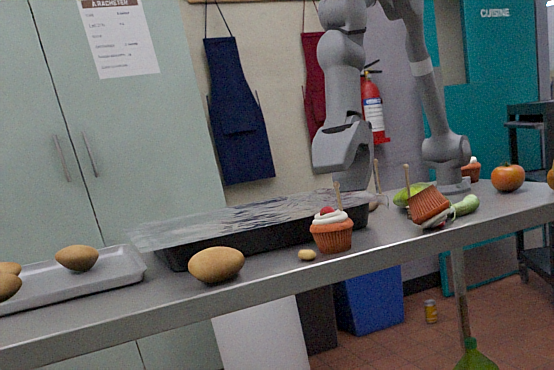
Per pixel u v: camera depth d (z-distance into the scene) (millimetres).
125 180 2175
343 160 951
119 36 2053
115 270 1023
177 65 2177
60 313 811
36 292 938
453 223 1059
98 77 2050
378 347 2821
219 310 829
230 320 2130
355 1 982
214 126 2652
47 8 1921
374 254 946
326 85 1003
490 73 3199
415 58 1230
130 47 2080
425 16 2889
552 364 2413
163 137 2210
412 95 3226
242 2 2641
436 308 3028
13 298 919
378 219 1195
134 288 895
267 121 2831
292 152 2936
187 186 2299
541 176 3066
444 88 3051
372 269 951
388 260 963
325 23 1003
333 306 2813
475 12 3052
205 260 839
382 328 3039
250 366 2194
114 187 2161
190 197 2315
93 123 2075
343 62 984
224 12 2611
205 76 2633
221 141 2679
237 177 2769
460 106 3136
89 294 889
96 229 2162
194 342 2464
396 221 1149
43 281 1014
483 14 3083
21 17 1889
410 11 1153
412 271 3512
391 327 3057
